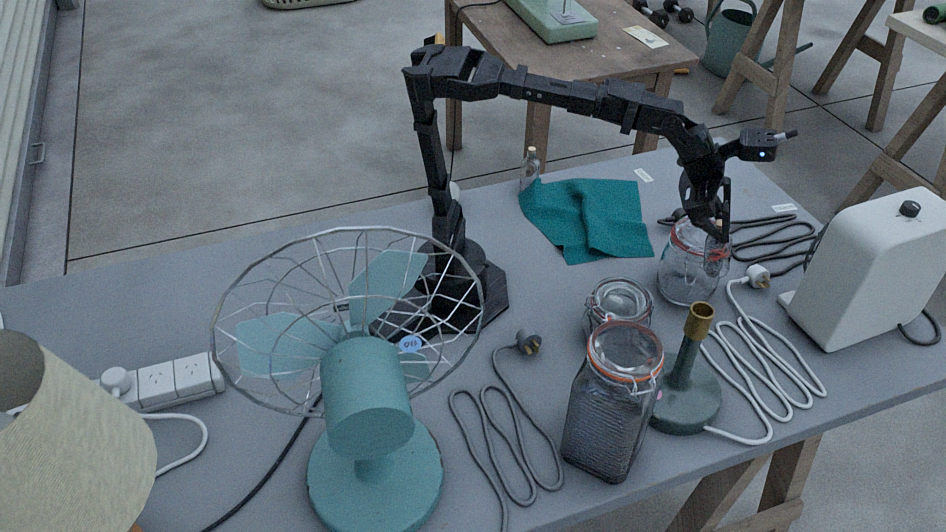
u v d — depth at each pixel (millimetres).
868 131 3142
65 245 2469
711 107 3272
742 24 3495
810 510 1781
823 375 1138
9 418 1003
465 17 2259
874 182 2505
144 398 1036
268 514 942
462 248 1212
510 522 941
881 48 3065
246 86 3328
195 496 959
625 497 979
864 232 1042
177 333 1176
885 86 3033
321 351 857
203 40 3679
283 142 2980
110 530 686
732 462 1039
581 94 940
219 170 2820
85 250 2451
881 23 4016
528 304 1243
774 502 1491
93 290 1246
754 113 3239
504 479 980
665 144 3029
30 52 3207
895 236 1026
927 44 2123
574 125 3129
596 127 3120
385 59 3562
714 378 1089
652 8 4108
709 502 1339
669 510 1773
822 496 1811
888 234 1029
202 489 967
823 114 3245
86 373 1110
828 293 1118
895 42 2934
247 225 2569
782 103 2872
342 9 4007
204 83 3342
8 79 2750
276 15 3929
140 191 2707
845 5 4199
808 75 3527
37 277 2347
